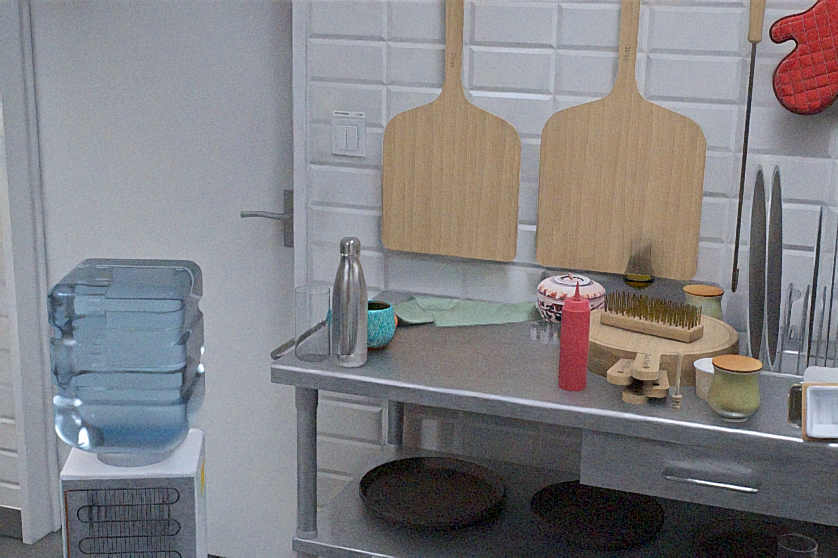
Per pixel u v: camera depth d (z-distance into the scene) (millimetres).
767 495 2127
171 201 3228
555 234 2732
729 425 2121
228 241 3197
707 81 2582
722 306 2683
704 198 2641
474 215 2786
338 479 3126
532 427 2906
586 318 2239
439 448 3005
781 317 2645
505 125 2710
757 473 2124
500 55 2721
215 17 3059
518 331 2633
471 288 2876
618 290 2755
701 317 2540
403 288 2937
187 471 2295
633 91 2598
